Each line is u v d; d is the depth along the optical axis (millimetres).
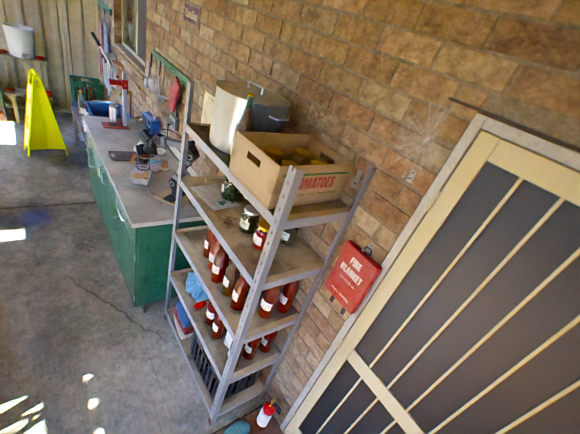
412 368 1197
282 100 1408
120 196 2090
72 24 4415
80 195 3404
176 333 2256
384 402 1317
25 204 3056
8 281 2347
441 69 949
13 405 1749
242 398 2014
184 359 2241
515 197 858
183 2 2283
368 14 1118
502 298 918
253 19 1653
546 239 817
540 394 877
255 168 1110
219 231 1451
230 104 1282
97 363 2053
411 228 1099
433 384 1126
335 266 1379
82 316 2288
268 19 1556
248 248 1409
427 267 1090
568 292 797
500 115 852
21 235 2734
